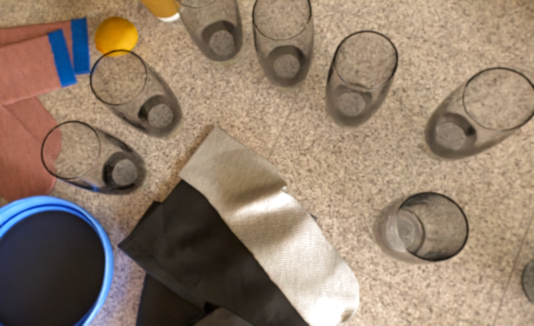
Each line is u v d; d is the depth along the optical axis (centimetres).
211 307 52.3
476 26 56.1
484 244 51.1
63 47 61.2
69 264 55.3
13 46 61.9
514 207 51.5
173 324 51.5
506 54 55.1
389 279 51.4
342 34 57.9
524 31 55.4
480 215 51.7
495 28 55.8
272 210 52.7
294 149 55.6
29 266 55.7
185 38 60.2
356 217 53.1
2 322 55.0
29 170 58.2
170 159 57.1
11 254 56.4
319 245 51.5
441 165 53.3
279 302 48.7
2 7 64.1
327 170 54.6
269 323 47.8
